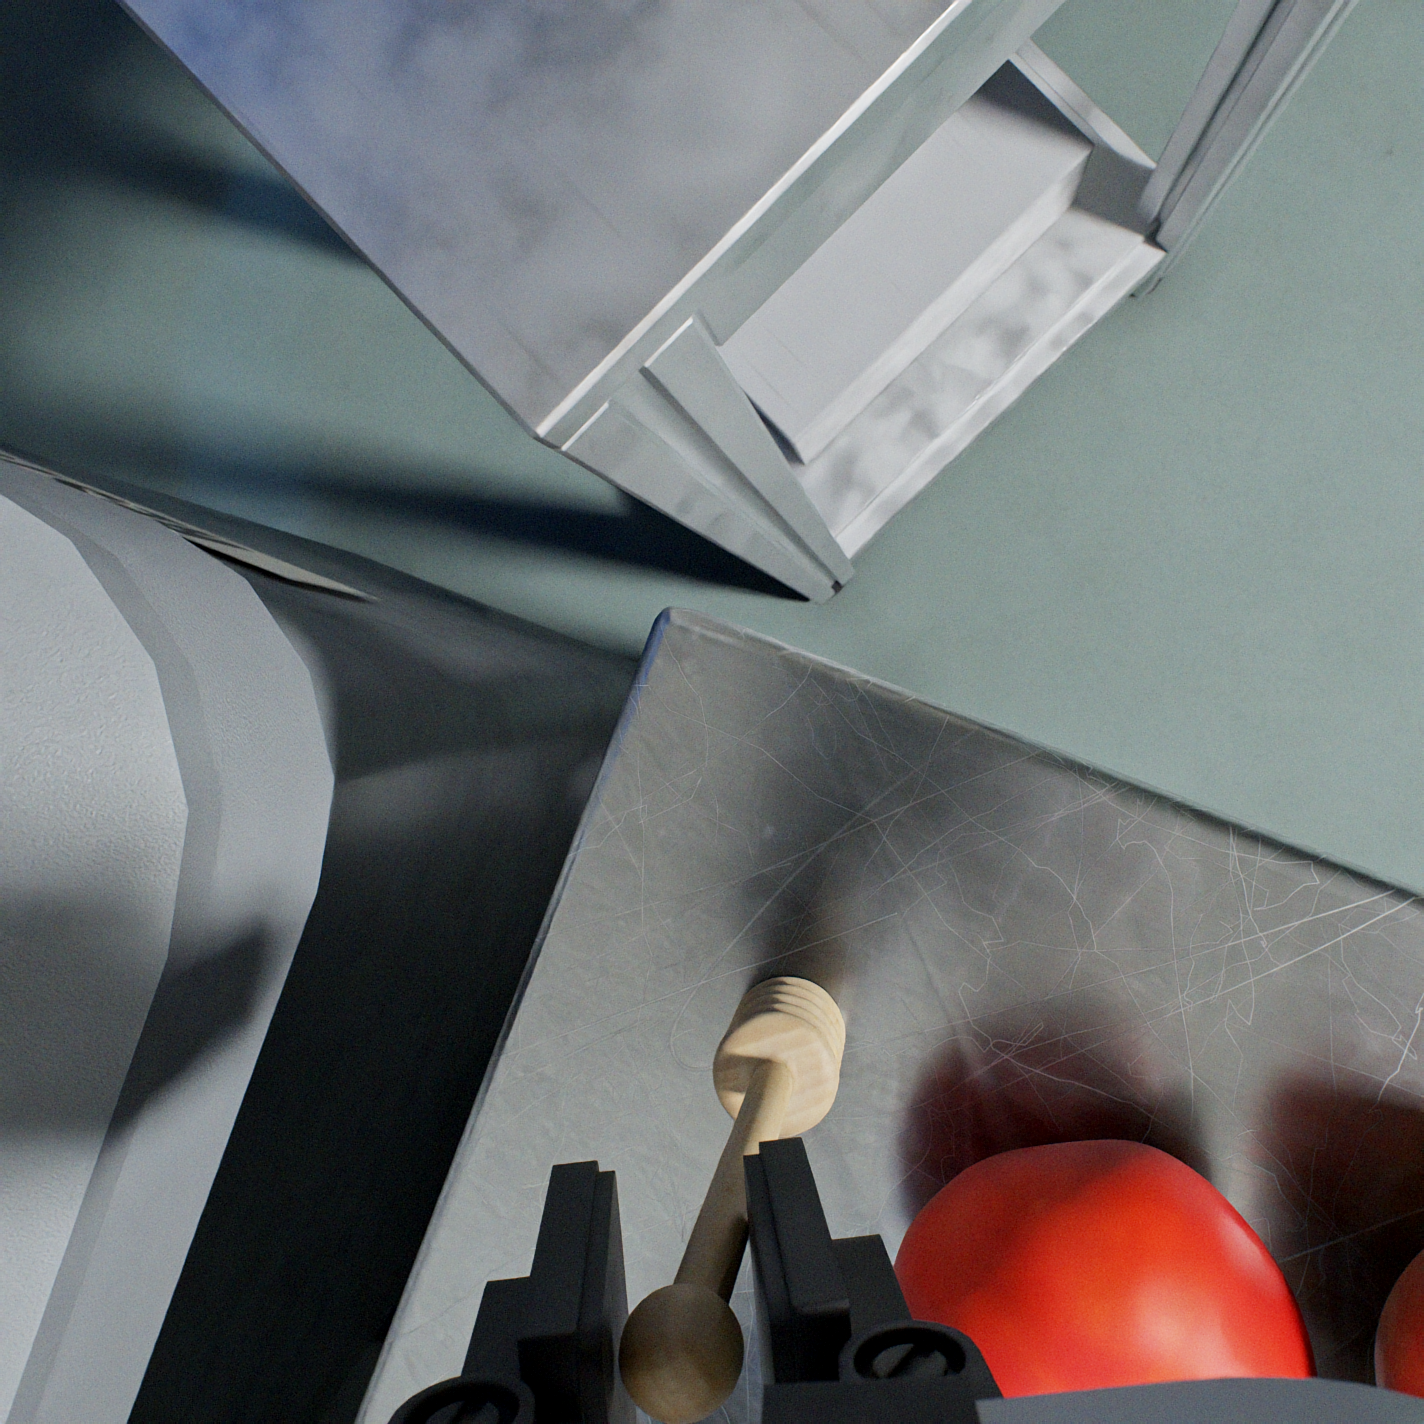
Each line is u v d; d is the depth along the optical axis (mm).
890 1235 227
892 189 805
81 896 196
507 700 494
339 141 244
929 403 907
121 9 1126
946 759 222
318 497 1122
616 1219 142
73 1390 241
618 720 231
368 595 533
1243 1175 219
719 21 235
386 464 1113
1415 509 1009
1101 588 1042
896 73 232
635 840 230
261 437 1127
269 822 238
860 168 264
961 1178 196
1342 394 1012
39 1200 204
